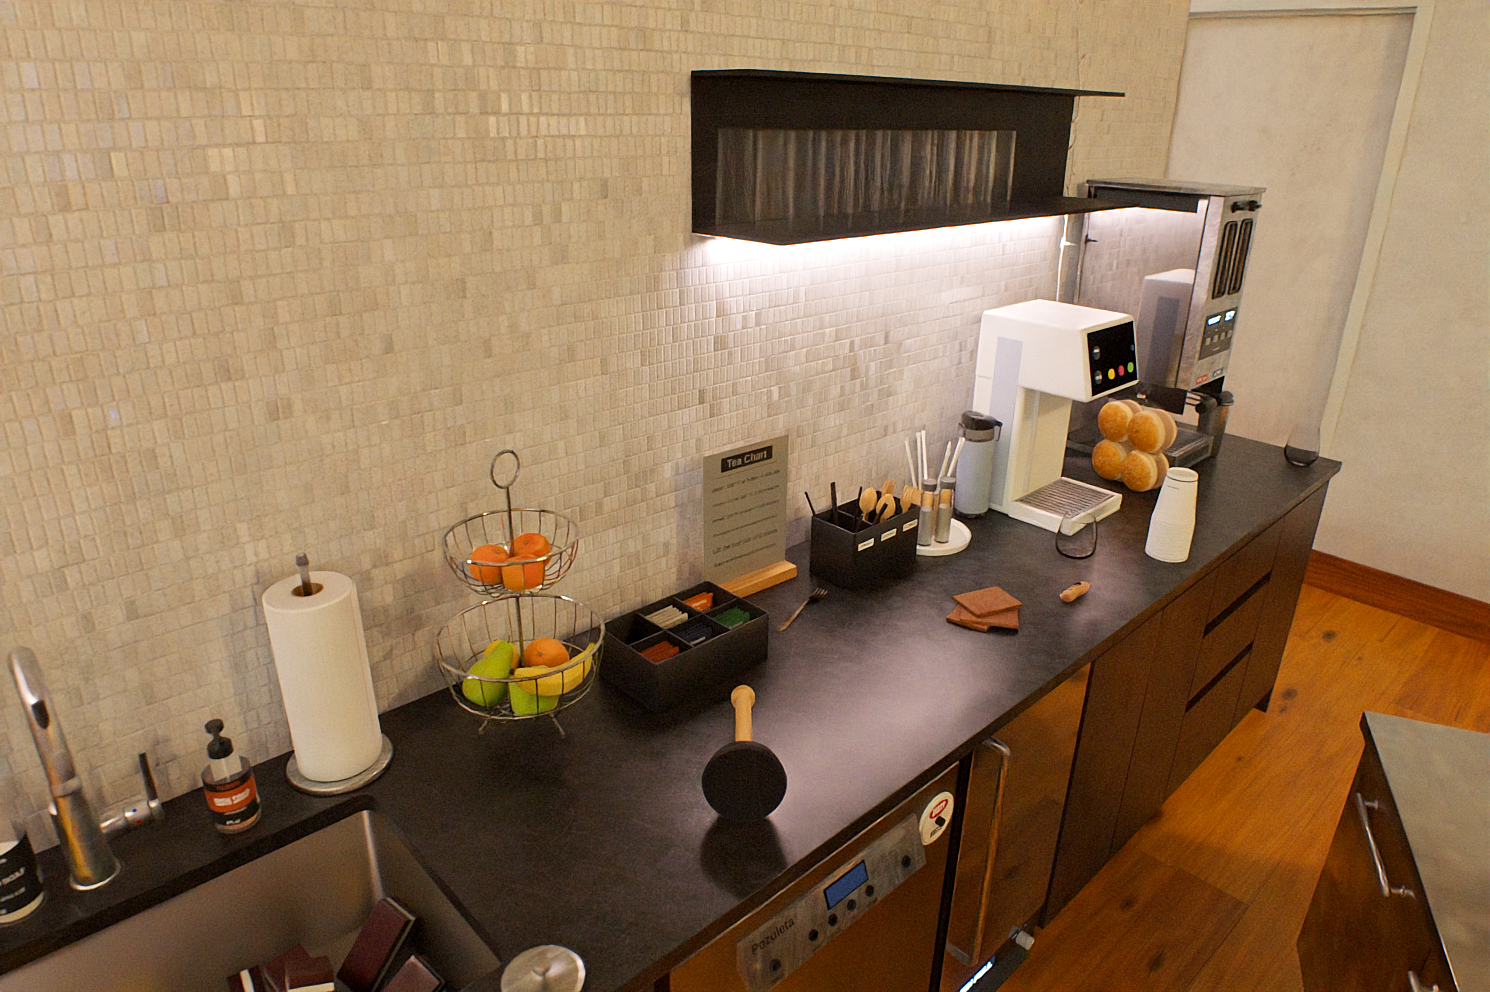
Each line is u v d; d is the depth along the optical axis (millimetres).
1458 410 3296
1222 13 3563
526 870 1190
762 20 1615
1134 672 1969
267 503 1274
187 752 1293
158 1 1022
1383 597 3622
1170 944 2144
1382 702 3050
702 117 1582
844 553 1883
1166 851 2423
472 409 1451
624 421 1665
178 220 1102
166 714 1258
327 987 1123
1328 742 2852
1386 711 3003
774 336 1863
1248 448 2753
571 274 1503
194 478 1199
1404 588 3558
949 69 1994
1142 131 2655
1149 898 2275
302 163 1180
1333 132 3440
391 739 1432
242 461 1236
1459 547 3400
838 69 1772
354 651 1289
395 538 1424
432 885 1221
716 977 1198
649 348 1656
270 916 1269
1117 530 2194
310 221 1207
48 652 1135
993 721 1501
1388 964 1482
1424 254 3253
